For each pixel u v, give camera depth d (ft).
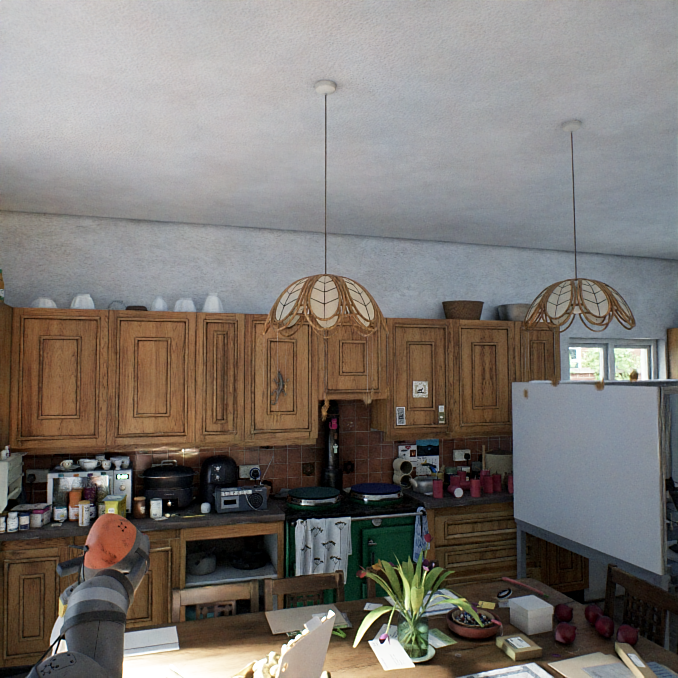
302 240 15.077
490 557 13.900
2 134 8.755
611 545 10.875
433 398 14.665
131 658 7.162
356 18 5.896
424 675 6.772
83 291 13.415
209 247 14.346
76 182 11.063
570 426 12.018
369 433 15.314
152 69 6.892
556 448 12.416
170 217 13.669
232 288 14.462
